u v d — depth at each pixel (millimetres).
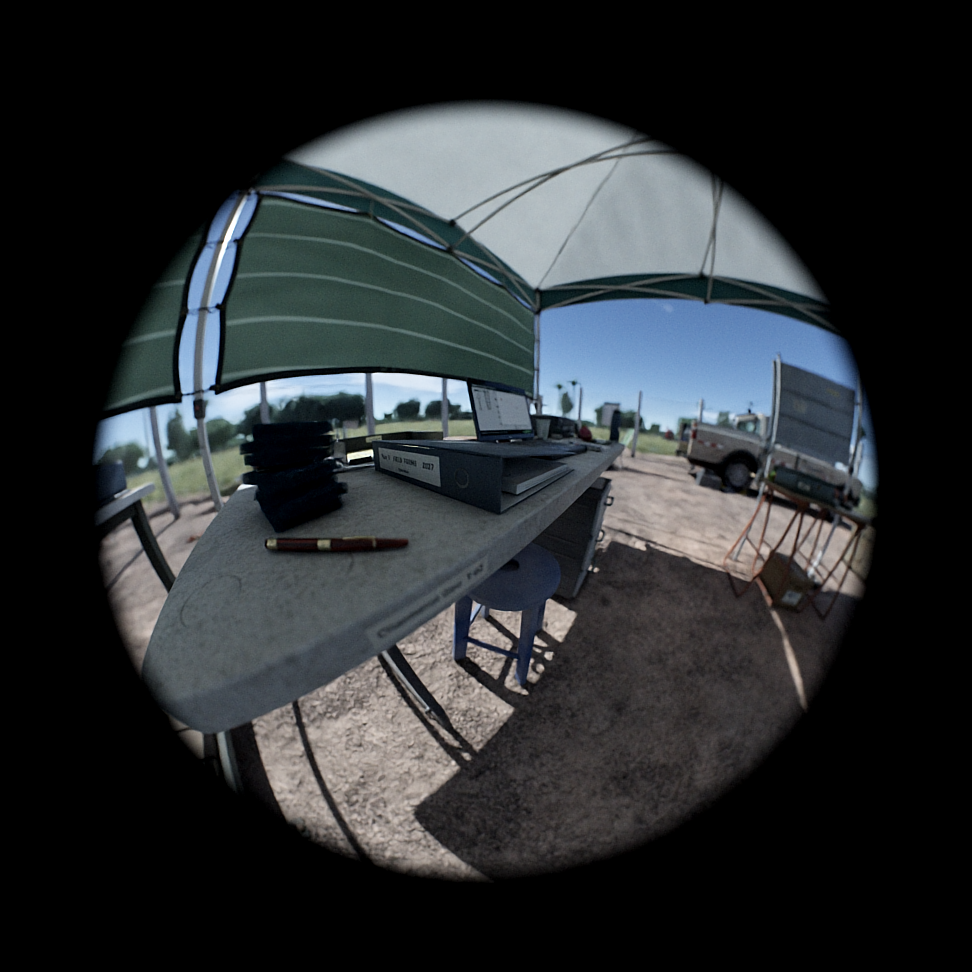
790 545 848
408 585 120
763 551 934
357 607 97
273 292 317
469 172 341
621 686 481
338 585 111
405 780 224
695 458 3400
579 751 303
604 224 642
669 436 4335
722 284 514
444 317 889
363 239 433
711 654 451
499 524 200
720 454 2713
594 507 750
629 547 1340
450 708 469
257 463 148
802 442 453
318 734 275
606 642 679
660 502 2179
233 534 137
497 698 509
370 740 317
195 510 1454
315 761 189
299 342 478
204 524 1205
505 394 728
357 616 92
